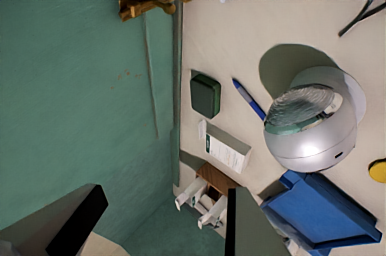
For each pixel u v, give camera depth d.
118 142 0.423
